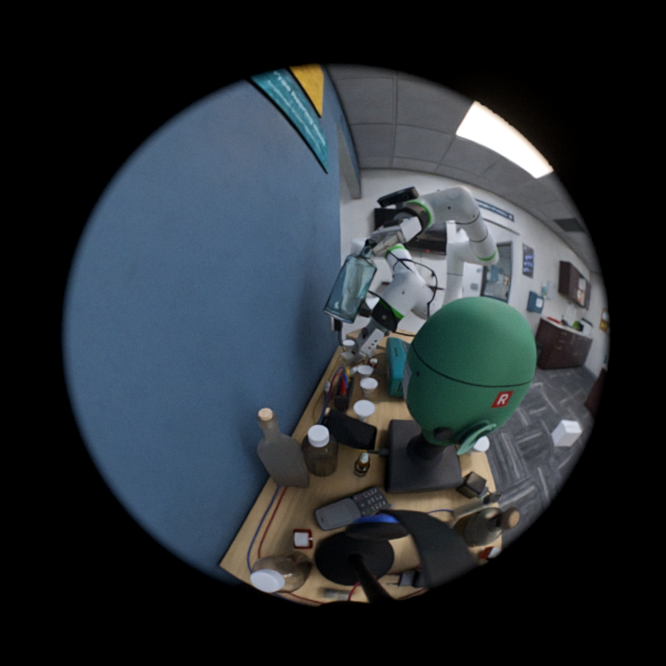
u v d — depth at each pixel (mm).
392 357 483
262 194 161
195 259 102
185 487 62
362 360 625
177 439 80
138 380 55
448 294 704
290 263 283
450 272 653
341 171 961
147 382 63
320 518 137
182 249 85
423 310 472
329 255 522
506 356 80
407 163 1061
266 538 90
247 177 121
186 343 106
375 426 315
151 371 69
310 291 395
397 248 652
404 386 174
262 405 228
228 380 162
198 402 116
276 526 117
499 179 539
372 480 212
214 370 141
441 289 1603
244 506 132
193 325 114
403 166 1147
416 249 1621
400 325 2128
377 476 219
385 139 707
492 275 4038
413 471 189
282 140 134
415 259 1735
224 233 127
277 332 268
